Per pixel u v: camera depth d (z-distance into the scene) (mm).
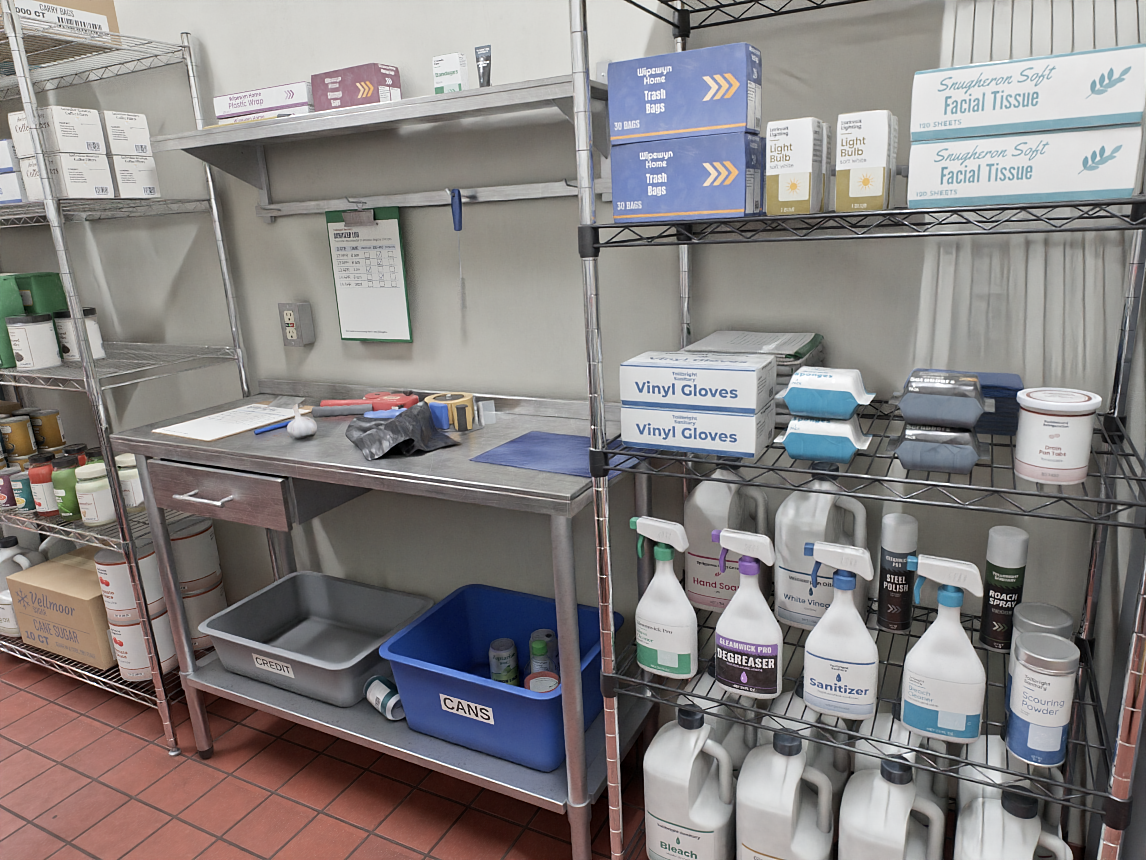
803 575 1383
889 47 1280
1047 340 1285
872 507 1490
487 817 1791
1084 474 959
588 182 1102
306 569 2316
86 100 2223
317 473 1507
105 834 1802
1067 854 1133
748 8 1342
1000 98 873
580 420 1699
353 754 2030
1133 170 839
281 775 1966
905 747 1102
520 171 1649
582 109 1075
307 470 1518
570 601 1345
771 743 1438
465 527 1982
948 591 1063
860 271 1390
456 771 1577
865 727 1427
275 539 2306
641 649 1306
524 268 1706
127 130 1789
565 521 1305
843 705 1157
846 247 1391
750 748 1531
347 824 1793
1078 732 1387
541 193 1620
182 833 1793
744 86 994
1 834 1820
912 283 1356
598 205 1587
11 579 2280
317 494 1629
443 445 1544
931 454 1008
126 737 2151
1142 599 918
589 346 1165
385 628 2087
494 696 1533
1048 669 1008
